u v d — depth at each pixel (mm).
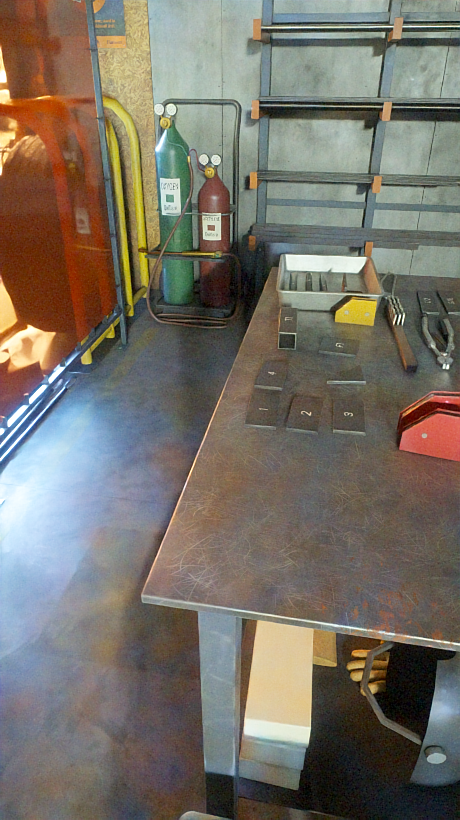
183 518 710
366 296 1278
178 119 3376
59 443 2356
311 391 990
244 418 913
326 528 696
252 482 772
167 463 2240
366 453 831
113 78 3325
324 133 3273
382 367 1070
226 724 827
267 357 1106
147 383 2806
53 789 1228
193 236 3729
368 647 1305
